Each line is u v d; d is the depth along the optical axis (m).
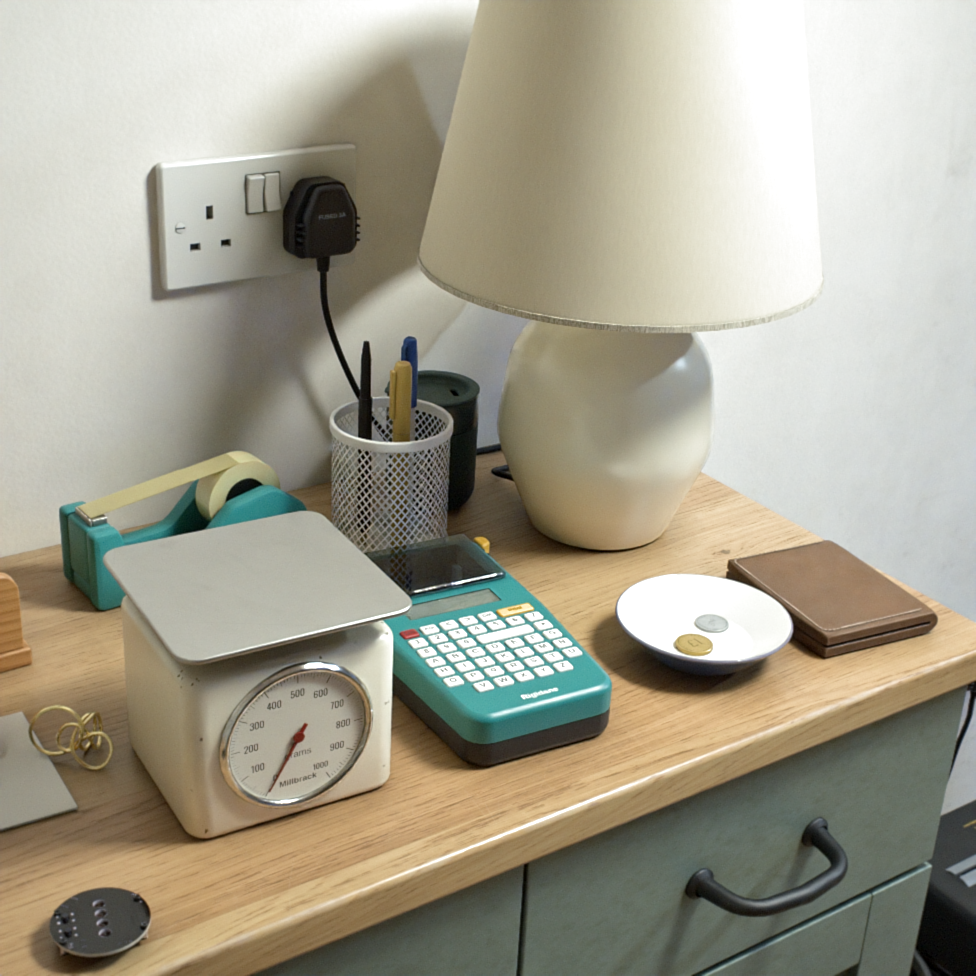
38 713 0.833
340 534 0.841
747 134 0.913
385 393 1.175
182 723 0.751
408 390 1.001
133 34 0.960
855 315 1.448
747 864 0.950
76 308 1.008
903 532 1.624
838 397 1.480
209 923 0.726
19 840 0.774
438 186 1.004
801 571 1.034
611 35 0.887
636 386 1.013
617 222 0.910
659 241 0.912
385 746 0.814
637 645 0.973
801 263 0.969
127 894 0.726
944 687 0.980
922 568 1.669
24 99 0.938
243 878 0.756
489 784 0.834
